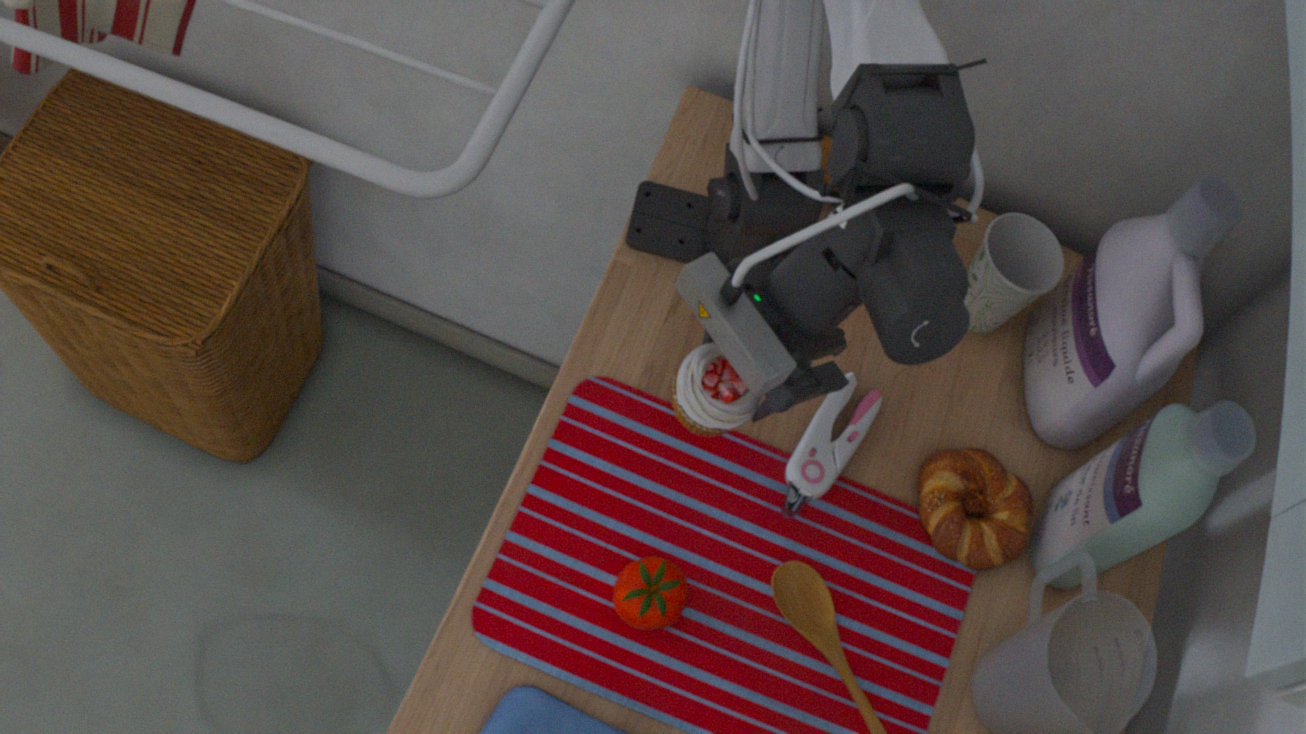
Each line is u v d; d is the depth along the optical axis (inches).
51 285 56.51
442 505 72.96
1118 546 30.28
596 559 35.53
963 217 25.50
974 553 34.17
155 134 60.51
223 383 61.46
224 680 68.09
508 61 49.16
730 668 33.92
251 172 59.28
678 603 33.35
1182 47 31.00
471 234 63.93
